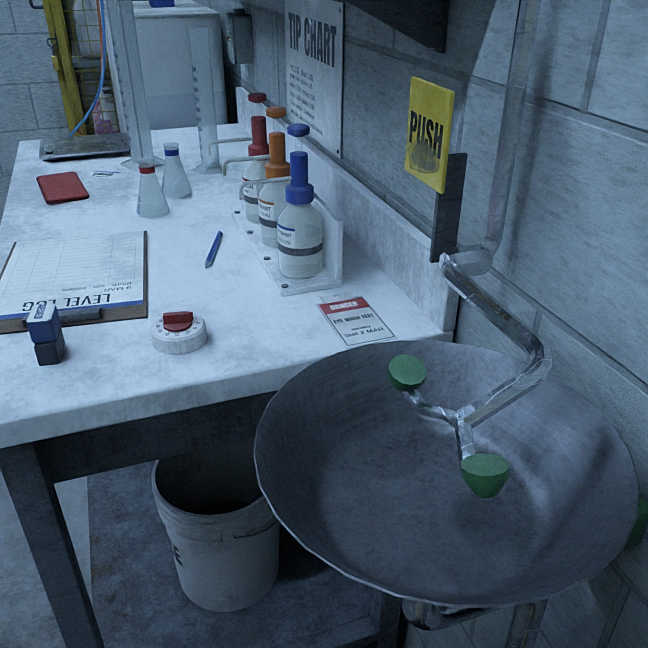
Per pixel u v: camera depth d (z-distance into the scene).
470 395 0.623
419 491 0.572
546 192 0.634
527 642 0.719
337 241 0.919
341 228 0.910
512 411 0.602
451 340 0.862
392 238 0.949
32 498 0.785
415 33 0.749
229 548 1.149
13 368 0.777
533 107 0.630
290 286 0.939
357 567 0.486
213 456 1.327
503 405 0.503
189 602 1.278
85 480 1.840
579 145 0.579
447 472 0.588
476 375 0.623
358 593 1.296
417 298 0.903
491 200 0.642
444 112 0.599
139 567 1.350
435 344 0.637
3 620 1.459
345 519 0.534
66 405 0.715
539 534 0.517
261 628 1.230
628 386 0.573
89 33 2.297
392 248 0.955
